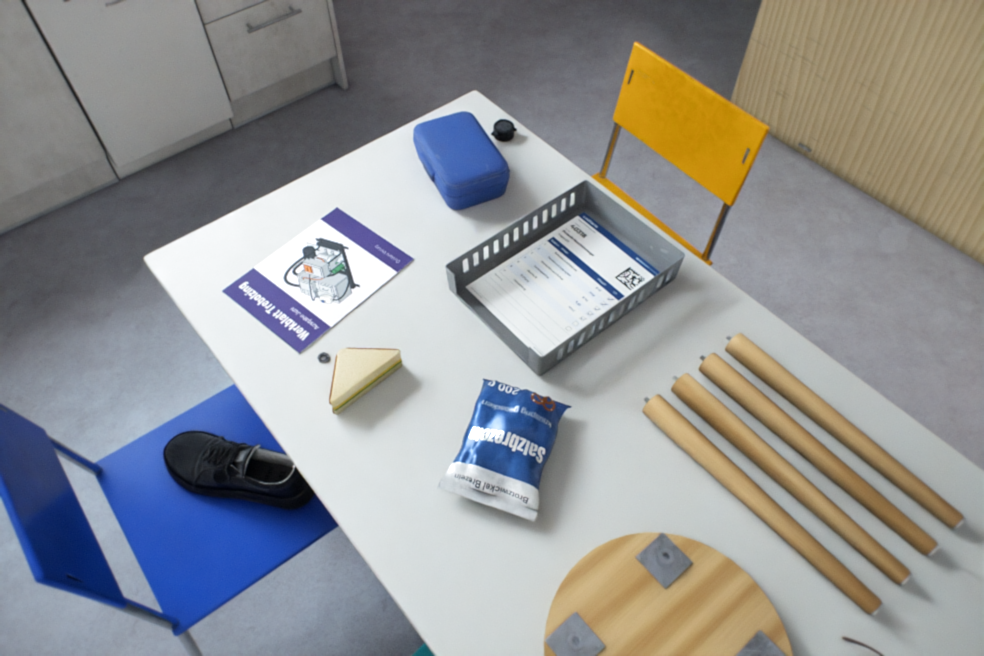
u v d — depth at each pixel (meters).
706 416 1.143
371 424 1.162
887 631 0.981
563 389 1.201
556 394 1.195
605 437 1.149
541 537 1.054
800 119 2.565
